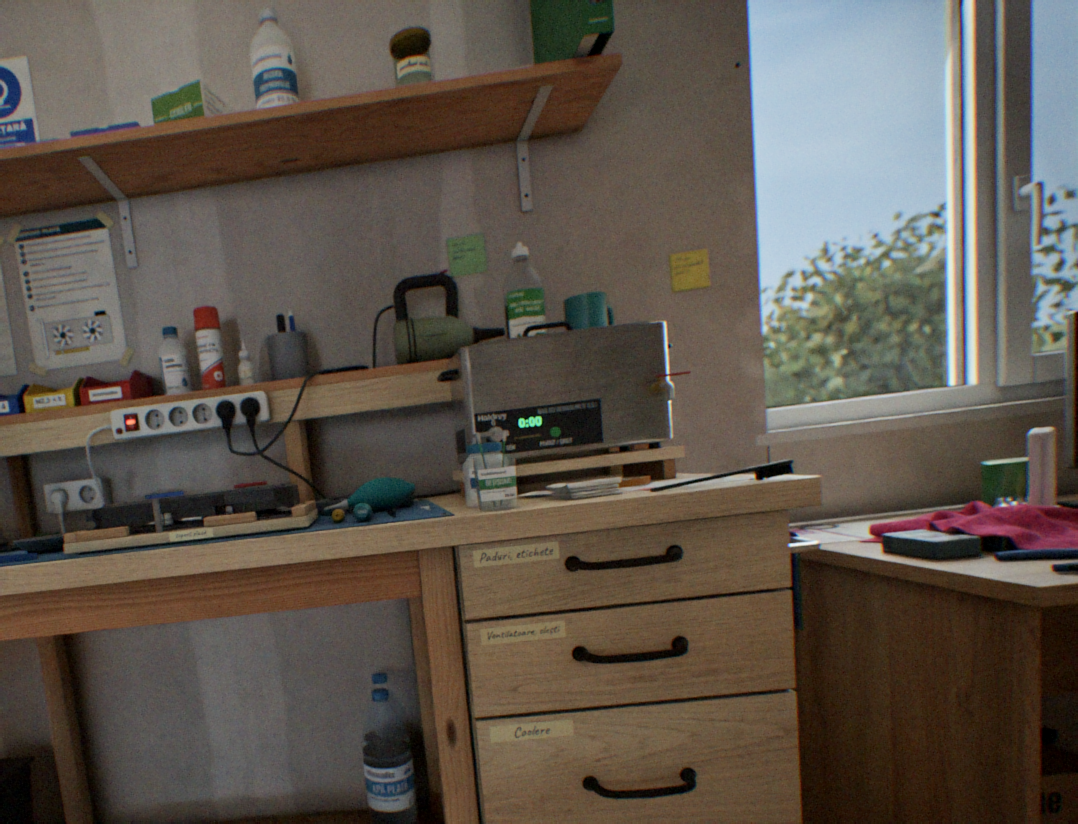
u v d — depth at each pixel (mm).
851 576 1106
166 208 1437
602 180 1387
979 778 904
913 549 996
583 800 913
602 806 913
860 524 1335
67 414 1327
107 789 1601
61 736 1519
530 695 900
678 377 1425
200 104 1218
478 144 1380
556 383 1078
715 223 1386
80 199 1413
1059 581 783
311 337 1453
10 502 1530
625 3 1346
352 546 856
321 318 1448
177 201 1434
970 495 1424
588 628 885
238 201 1428
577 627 886
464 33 1367
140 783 1595
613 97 1368
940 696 953
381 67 1383
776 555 862
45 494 1476
